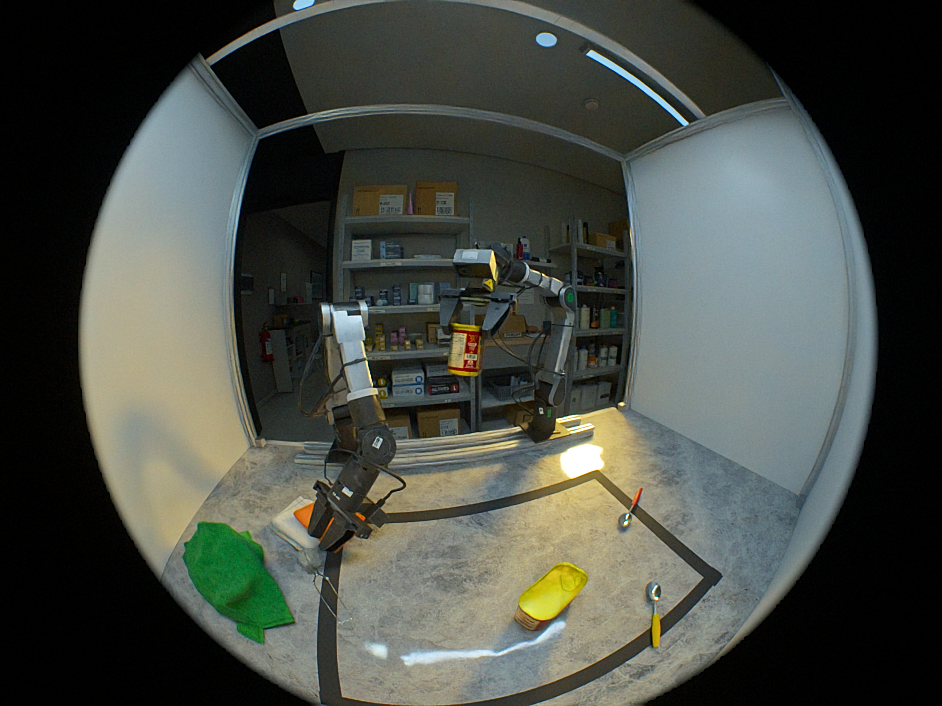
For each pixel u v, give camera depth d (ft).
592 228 7.875
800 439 0.597
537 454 2.178
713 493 1.104
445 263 5.211
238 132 1.004
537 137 5.238
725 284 1.555
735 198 1.183
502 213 6.850
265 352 7.780
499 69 2.779
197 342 1.162
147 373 0.523
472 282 1.488
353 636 0.423
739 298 1.412
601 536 1.123
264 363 8.090
